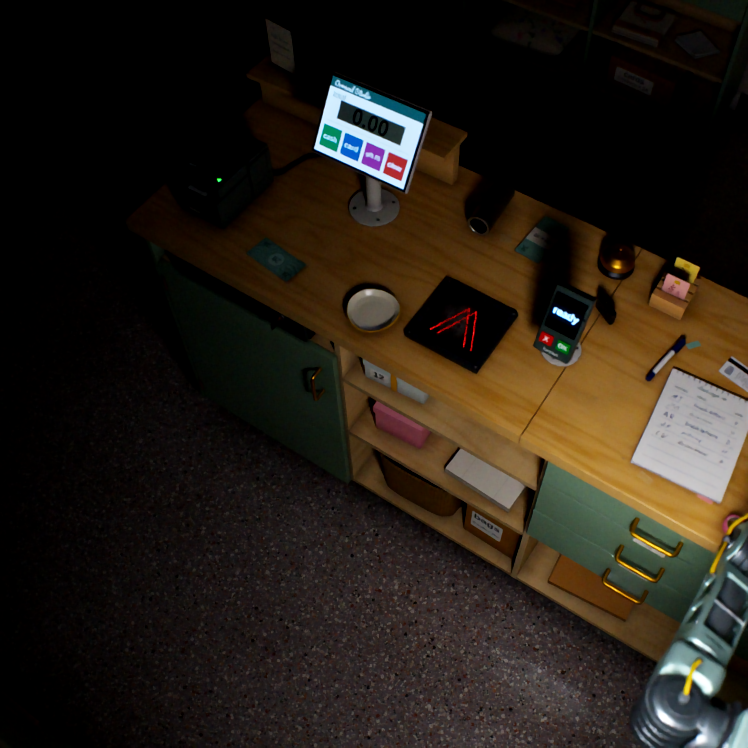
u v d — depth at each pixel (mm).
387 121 1830
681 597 1884
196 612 2489
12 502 2695
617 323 1868
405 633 2440
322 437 2440
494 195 2006
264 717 2323
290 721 2316
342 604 2492
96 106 3726
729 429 1709
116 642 2445
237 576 2546
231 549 2593
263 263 1987
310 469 2731
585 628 2430
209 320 2302
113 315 3088
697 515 1620
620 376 1795
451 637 2430
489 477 2230
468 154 3481
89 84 3814
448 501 2405
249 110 2282
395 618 2465
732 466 1664
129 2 4161
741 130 3533
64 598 2520
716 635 1274
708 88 3536
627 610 2328
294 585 2527
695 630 1274
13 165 3508
